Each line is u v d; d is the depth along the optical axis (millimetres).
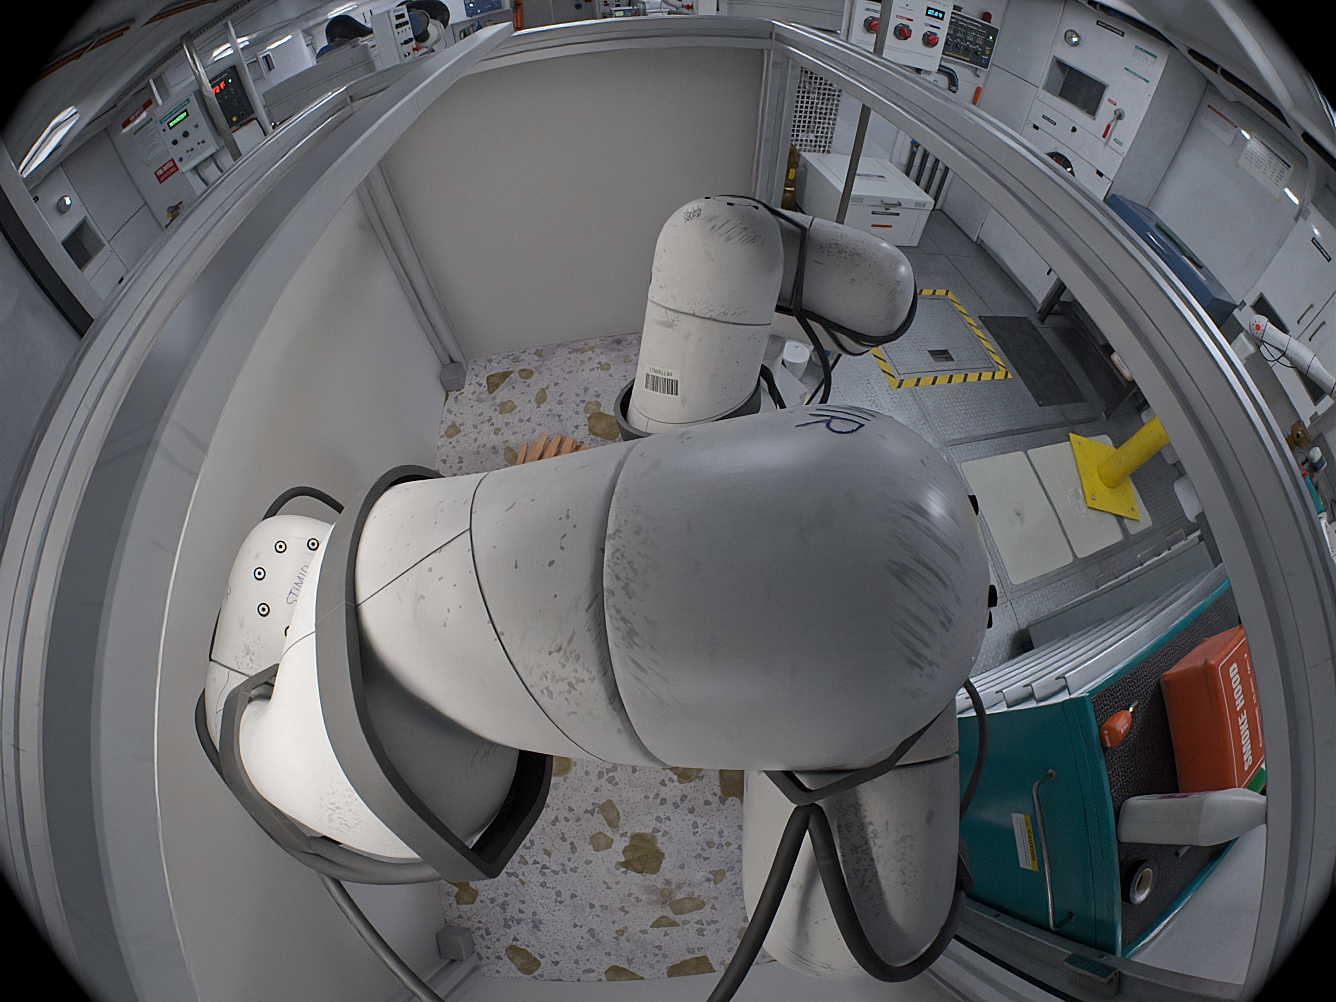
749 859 128
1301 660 54
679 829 493
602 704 76
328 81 1519
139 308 155
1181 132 915
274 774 85
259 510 319
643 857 476
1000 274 2412
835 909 92
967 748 669
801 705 65
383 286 567
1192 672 350
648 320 273
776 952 105
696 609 69
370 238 517
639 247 694
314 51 2928
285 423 364
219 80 863
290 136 266
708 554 70
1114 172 1287
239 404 296
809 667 63
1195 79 597
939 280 2318
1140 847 308
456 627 86
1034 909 418
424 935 362
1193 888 229
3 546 59
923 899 96
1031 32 1230
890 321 303
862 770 113
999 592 1478
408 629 92
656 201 621
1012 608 1446
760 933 91
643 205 625
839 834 109
